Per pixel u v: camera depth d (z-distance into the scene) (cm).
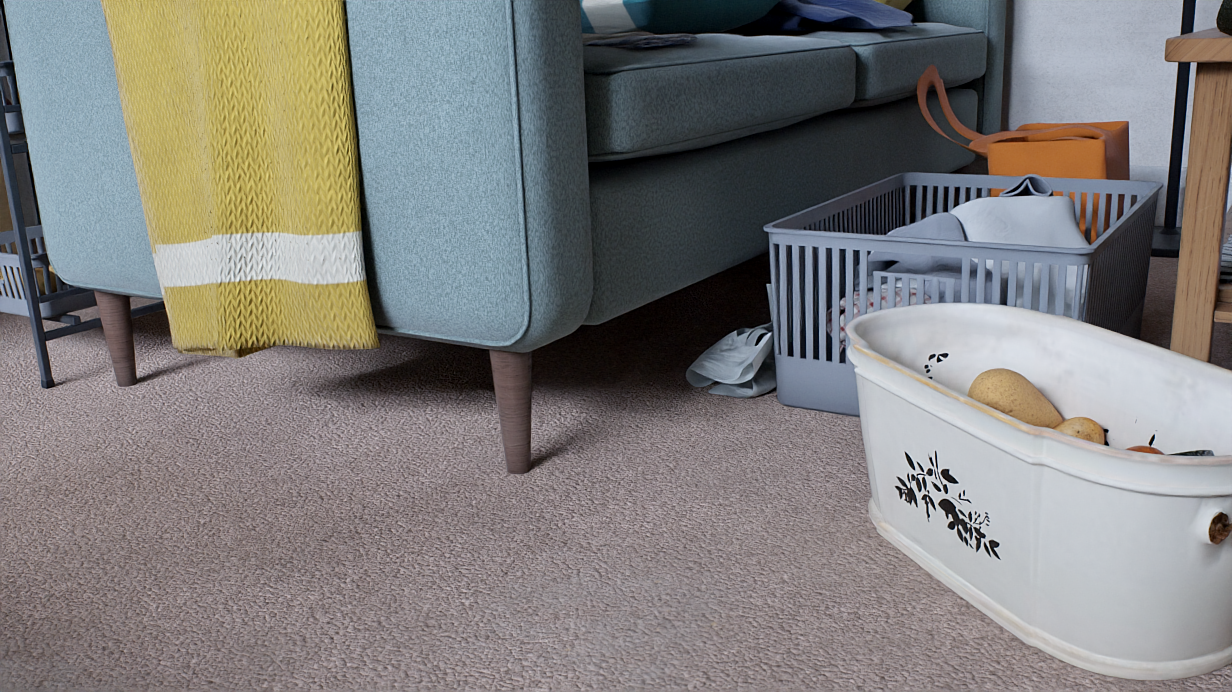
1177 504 72.9
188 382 158.3
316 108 111.6
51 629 92.5
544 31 103.7
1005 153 178.5
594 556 101.4
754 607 91.4
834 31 181.8
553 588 95.9
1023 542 81.8
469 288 110.2
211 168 119.2
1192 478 71.7
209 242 127.2
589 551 102.4
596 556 101.4
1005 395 100.0
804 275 142.7
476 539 105.8
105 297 152.9
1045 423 101.4
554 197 108.0
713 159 139.0
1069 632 80.9
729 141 150.5
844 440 126.1
